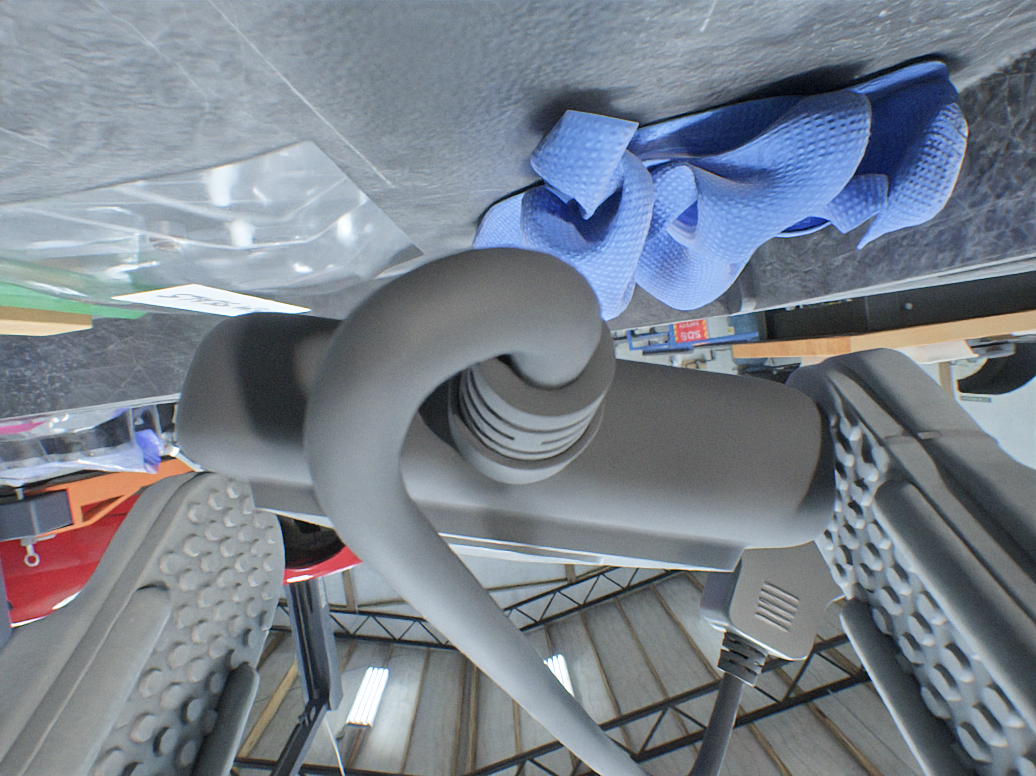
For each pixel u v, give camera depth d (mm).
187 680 71
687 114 183
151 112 135
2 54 109
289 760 4185
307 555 2931
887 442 55
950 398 58
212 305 252
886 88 177
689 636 7049
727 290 382
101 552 2559
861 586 66
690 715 5938
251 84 129
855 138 162
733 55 148
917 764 4552
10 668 60
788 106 178
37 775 51
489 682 8042
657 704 5462
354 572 9012
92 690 57
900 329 1243
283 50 118
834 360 68
